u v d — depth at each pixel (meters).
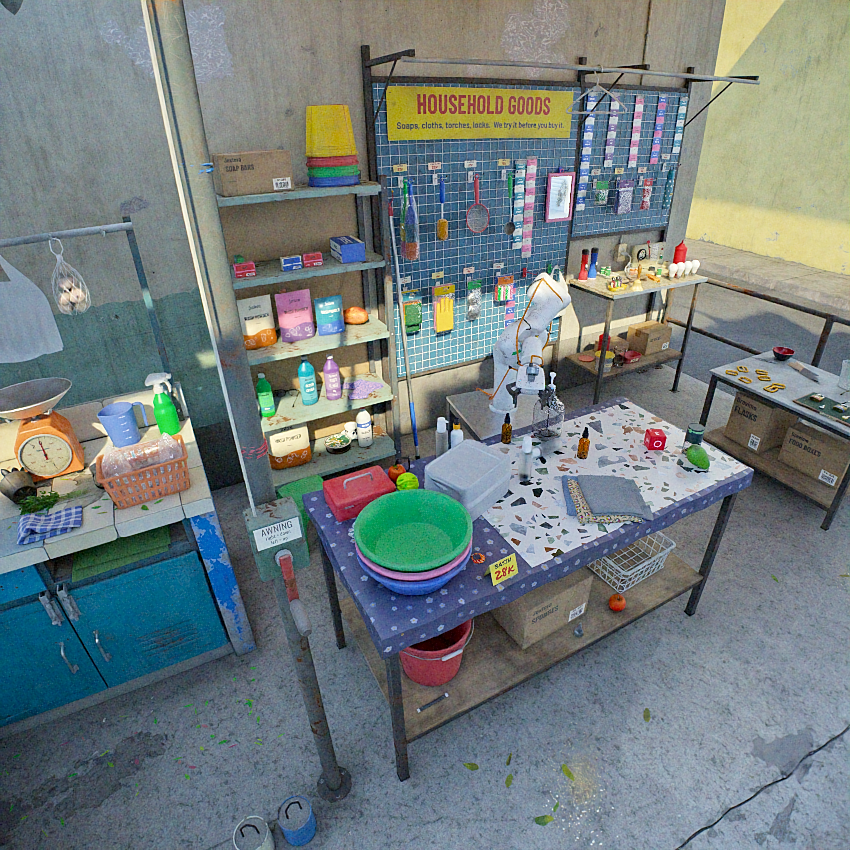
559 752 1.738
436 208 2.859
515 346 1.961
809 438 2.756
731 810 1.551
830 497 2.646
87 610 1.682
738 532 2.647
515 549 1.513
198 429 2.827
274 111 2.326
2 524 1.570
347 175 2.319
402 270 2.930
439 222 2.799
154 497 1.670
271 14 2.147
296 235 2.603
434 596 1.372
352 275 2.834
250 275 2.331
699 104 3.442
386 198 2.391
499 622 1.915
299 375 2.717
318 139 2.235
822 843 1.448
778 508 2.798
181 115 0.694
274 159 2.155
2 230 2.041
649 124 3.268
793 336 4.991
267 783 1.663
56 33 1.845
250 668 2.032
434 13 2.443
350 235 2.650
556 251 3.372
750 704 1.852
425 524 1.516
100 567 1.664
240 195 2.152
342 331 2.716
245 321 2.463
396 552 1.421
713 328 5.184
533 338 1.966
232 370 0.889
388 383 3.227
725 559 2.488
